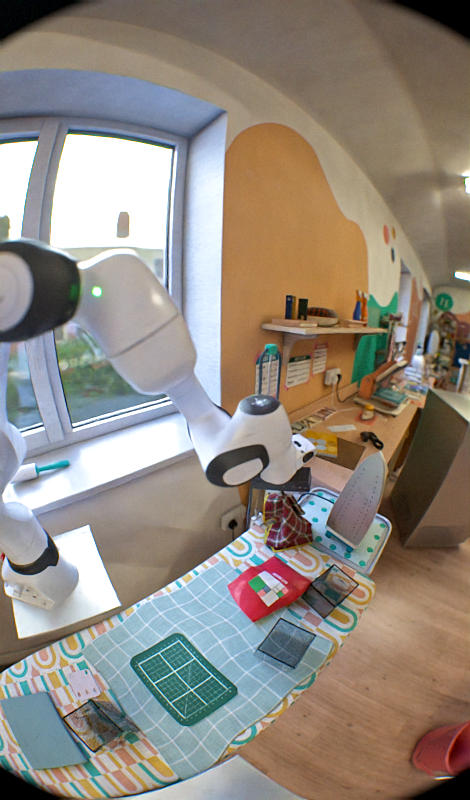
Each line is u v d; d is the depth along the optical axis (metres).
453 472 1.018
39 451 0.694
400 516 1.503
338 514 0.548
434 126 0.472
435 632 0.647
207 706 0.189
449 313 5.245
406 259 2.340
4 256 0.113
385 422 1.276
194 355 0.300
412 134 0.641
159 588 0.992
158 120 0.463
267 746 0.279
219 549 1.237
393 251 1.878
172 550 0.969
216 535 1.166
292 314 0.858
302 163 0.757
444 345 5.408
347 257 1.237
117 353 0.246
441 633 0.623
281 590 0.410
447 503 1.089
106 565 0.734
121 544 0.763
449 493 1.065
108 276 0.204
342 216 1.087
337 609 0.377
